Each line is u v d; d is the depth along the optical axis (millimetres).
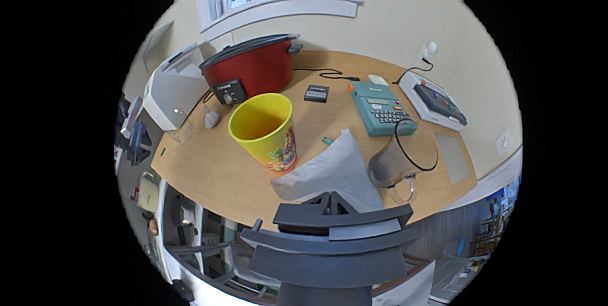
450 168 220
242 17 207
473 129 226
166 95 148
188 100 279
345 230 52
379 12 208
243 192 186
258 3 166
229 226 778
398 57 368
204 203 158
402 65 397
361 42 350
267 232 59
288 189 191
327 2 202
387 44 329
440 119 288
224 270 458
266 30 301
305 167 220
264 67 234
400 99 376
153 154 239
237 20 211
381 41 325
